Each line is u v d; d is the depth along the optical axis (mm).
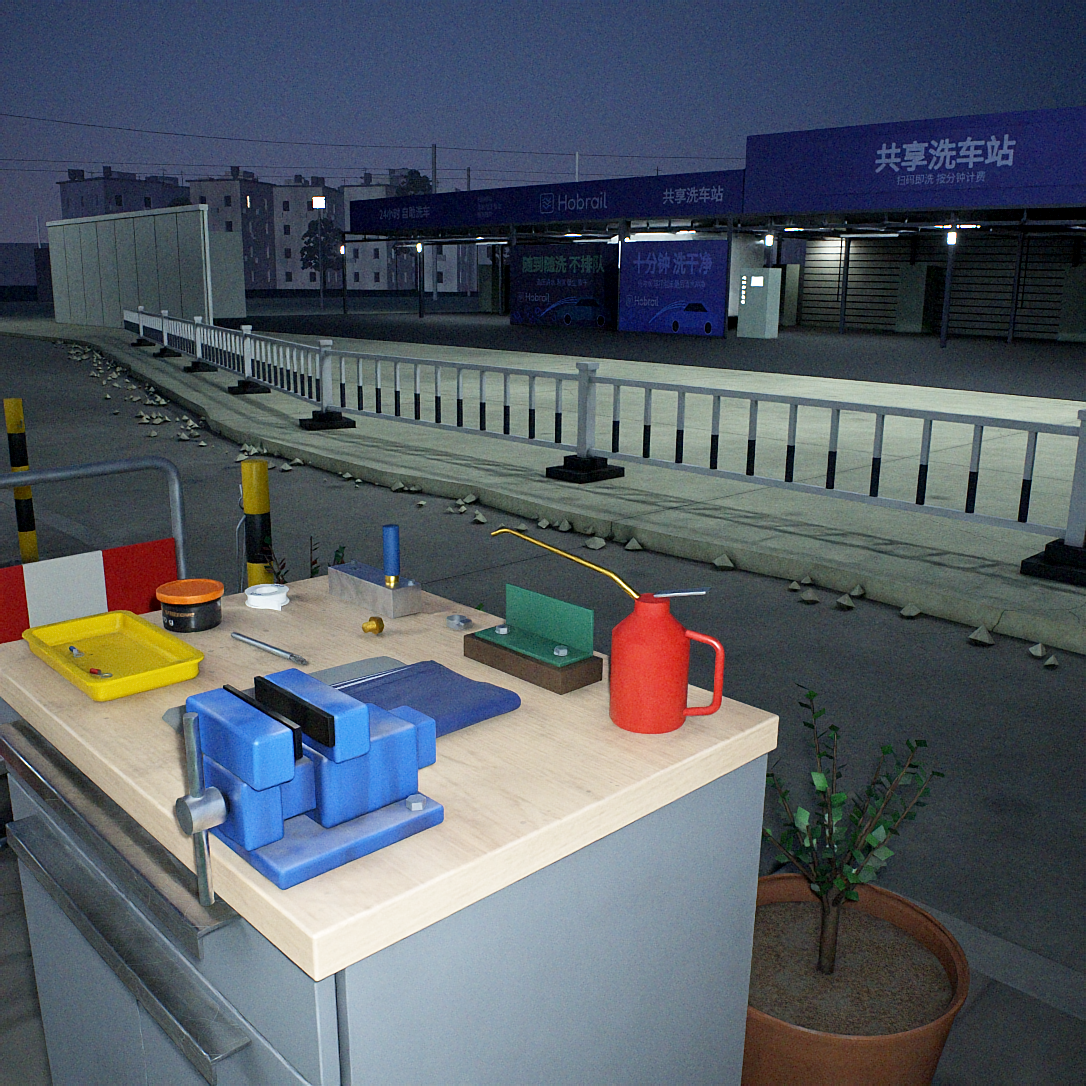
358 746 714
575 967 852
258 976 738
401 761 768
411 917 697
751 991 1467
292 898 681
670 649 921
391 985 709
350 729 707
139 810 829
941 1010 1426
